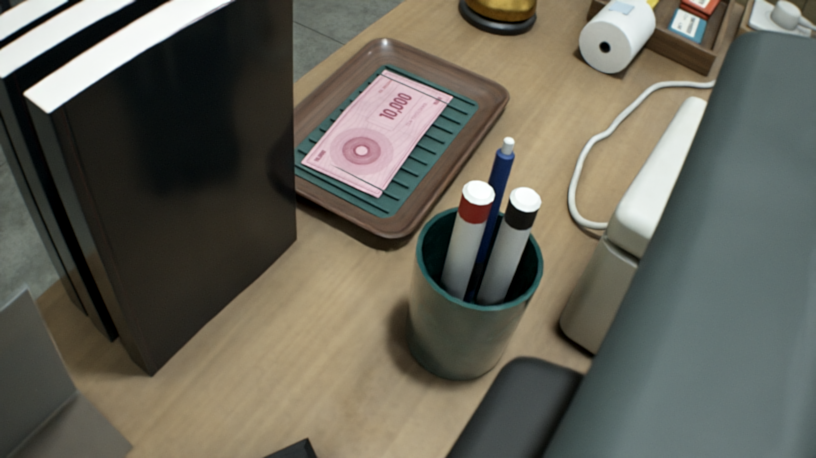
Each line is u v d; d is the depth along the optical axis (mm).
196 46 278
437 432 380
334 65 600
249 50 310
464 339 360
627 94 623
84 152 250
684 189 88
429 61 596
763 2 743
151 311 348
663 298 73
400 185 500
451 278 353
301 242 462
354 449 368
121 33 259
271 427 370
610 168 548
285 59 342
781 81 102
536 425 88
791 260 71
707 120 101
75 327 395
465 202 311
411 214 477
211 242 368
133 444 351
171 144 297
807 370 60
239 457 356
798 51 109
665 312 71
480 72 616
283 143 383
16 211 1553
